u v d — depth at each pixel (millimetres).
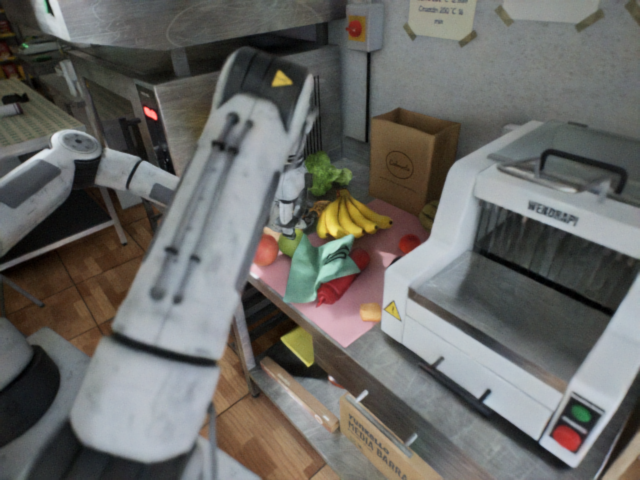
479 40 1045
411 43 1200
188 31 1000
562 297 691
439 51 1143
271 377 1573
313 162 1264
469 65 1093
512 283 726
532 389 582
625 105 865
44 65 3994
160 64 1214
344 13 1297
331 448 1337
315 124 1412
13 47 6314
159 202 904
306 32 1516
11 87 3131
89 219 2588
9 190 659
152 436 290
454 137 1110
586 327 634
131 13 902
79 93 2748
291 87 409
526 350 604
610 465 687
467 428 662
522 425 625
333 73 1370
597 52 864
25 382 558
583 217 591
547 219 635
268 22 1134
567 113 959
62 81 3158
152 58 1301
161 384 296
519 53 985
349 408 1244
